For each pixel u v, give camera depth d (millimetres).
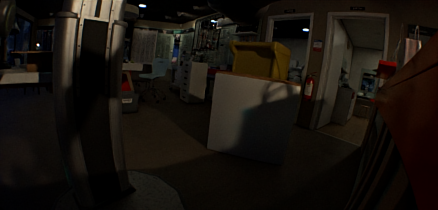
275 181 1205
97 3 348
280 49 2194
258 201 973
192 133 1944
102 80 431
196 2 3795
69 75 337
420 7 1130
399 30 1453
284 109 1365
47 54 421
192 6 4115
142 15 4942
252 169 1353
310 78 2507
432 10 999
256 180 1203
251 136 1484
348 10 1991
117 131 511
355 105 4934
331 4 2185
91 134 425
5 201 353
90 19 346
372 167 338
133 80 3674
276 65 2279
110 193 504
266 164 1456
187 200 908
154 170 1136
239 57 2617
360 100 4786
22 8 2478
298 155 1686
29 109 1509
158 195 612
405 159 122
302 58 5751
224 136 1553
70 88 347
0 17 136
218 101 1507
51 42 4349
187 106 3152
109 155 492
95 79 410
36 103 1785
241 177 1225
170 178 1086
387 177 204
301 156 1667
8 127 937
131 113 2271
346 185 1140
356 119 4162
